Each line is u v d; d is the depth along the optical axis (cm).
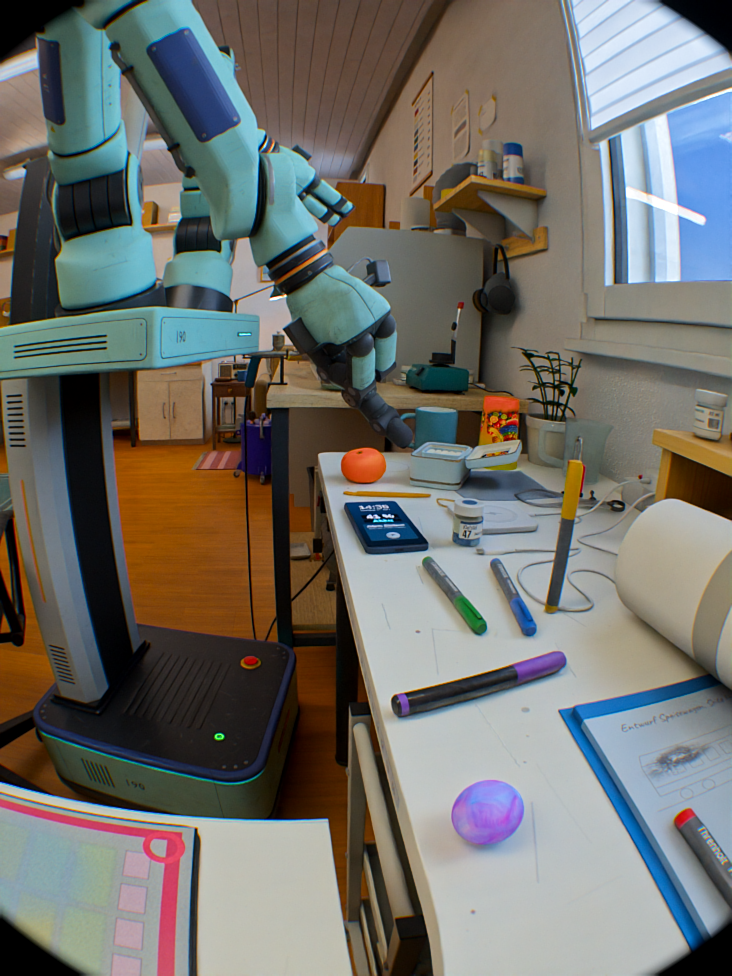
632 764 24.3
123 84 200.1
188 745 86.7
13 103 174.0
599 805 22.5
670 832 18.5
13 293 68.7
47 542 80.3
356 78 231.6
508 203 111.1
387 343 47.0
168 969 13.7
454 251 139.6
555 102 92.2
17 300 69.1
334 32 175.1
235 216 38.8
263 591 204.7
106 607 98.9
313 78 230.7
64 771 85.6
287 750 108.9
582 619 43.0
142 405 436.7
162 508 292.3
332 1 144.6
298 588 154.3
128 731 87.3
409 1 143.4
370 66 215.1
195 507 296.9
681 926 12.6
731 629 26.3
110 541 101.3
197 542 247.9
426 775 26.1
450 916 16.5
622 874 17.3
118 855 20.4
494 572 51.1
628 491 75.8
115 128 43.3
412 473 81.4
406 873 39.8
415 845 21.4
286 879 21.5
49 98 32.7
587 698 32.2
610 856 18.7
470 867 19.4
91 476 92.7
